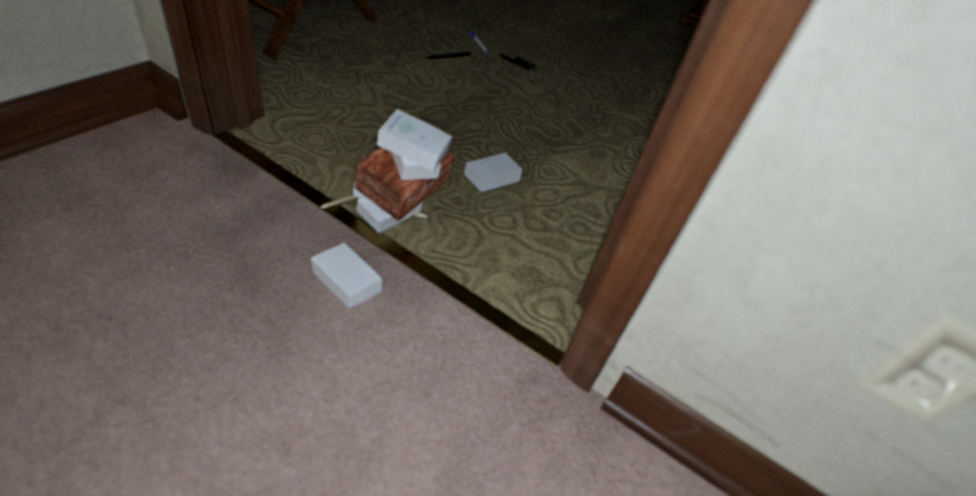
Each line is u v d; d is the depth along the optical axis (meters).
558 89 1.487
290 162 1.084
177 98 1.088
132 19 1.028
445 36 1.597
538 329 0.896
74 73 0.997
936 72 0.402
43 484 0.619
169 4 0.924
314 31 1.482
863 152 0.457
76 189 0.938
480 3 1.815
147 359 0.745
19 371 0.704
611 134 1.368
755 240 0.554
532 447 0.750
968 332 0.479
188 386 0.728
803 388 0.615
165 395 0.714
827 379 0.591
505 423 0.768
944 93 0.406
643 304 0.686
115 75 1.049
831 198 0.491
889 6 0.398
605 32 1.823
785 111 0.475
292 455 0.688
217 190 0.994
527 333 0.882
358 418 0.737
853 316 0.537
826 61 0.438
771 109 0.480
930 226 0.457
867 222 0.484
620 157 1.301
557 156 1.259
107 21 0.996
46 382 0.700
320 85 1.299
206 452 0.673
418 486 0.688
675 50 1.816
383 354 0.813
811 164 0.485
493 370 0.826
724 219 0.561
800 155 0.487
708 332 0.650
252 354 0.777
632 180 0.739
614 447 0.771
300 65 1.347
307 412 0.731
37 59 0.939
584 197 1.167
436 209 1.059
